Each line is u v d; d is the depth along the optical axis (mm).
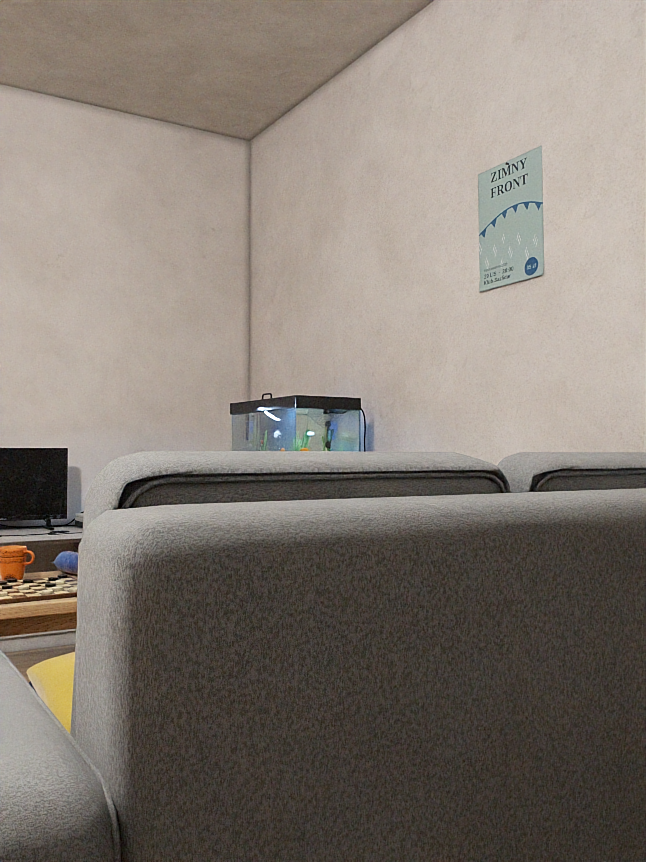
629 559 825
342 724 632
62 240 3822
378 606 656
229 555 592
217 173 4258
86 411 3862
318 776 622
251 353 4305
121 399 3953
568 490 967
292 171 3942
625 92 2260
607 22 2318
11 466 3508
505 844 722
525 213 2584
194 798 572
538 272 2527
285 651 610
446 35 2942
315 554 630
